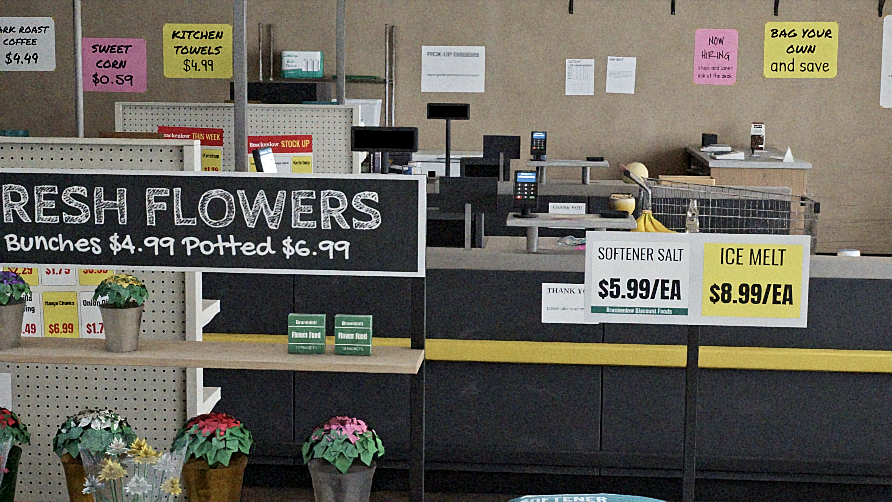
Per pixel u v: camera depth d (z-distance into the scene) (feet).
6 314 10.151
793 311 10.286
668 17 37.036
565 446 17.004
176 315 12.011
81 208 10.397
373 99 36.980
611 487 17.226
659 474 16.960
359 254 10.283
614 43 37.225
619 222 16.365
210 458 9.964
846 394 16.669
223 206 10.315
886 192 37.173
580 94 37.449
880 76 36.814
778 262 10.250
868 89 36.878
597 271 10.358
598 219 16.602
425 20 37.524
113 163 11.888
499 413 17.015
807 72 36.938
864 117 36.975
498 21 37.383
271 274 17.014
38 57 38.437
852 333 16.574
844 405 16.687
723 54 37.044
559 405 16.947
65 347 10.274
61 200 10.401
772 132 37.203
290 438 17.252
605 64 37.311
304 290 17.008
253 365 9.920
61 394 12.176
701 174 32.488
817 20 36.758
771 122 37.173
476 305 16.871
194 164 11.778
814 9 36.729
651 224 18.282
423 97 37.783
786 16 36.805
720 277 10.295
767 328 16.642
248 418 17.260
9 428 10.248
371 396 17.109
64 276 12.040
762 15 36.848
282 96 29.151
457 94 37.705
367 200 10.229
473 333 16.917
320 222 10.275
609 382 16.866
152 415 12.138
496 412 17.016
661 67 37.211
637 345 16.759
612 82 37.346
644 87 37.309
